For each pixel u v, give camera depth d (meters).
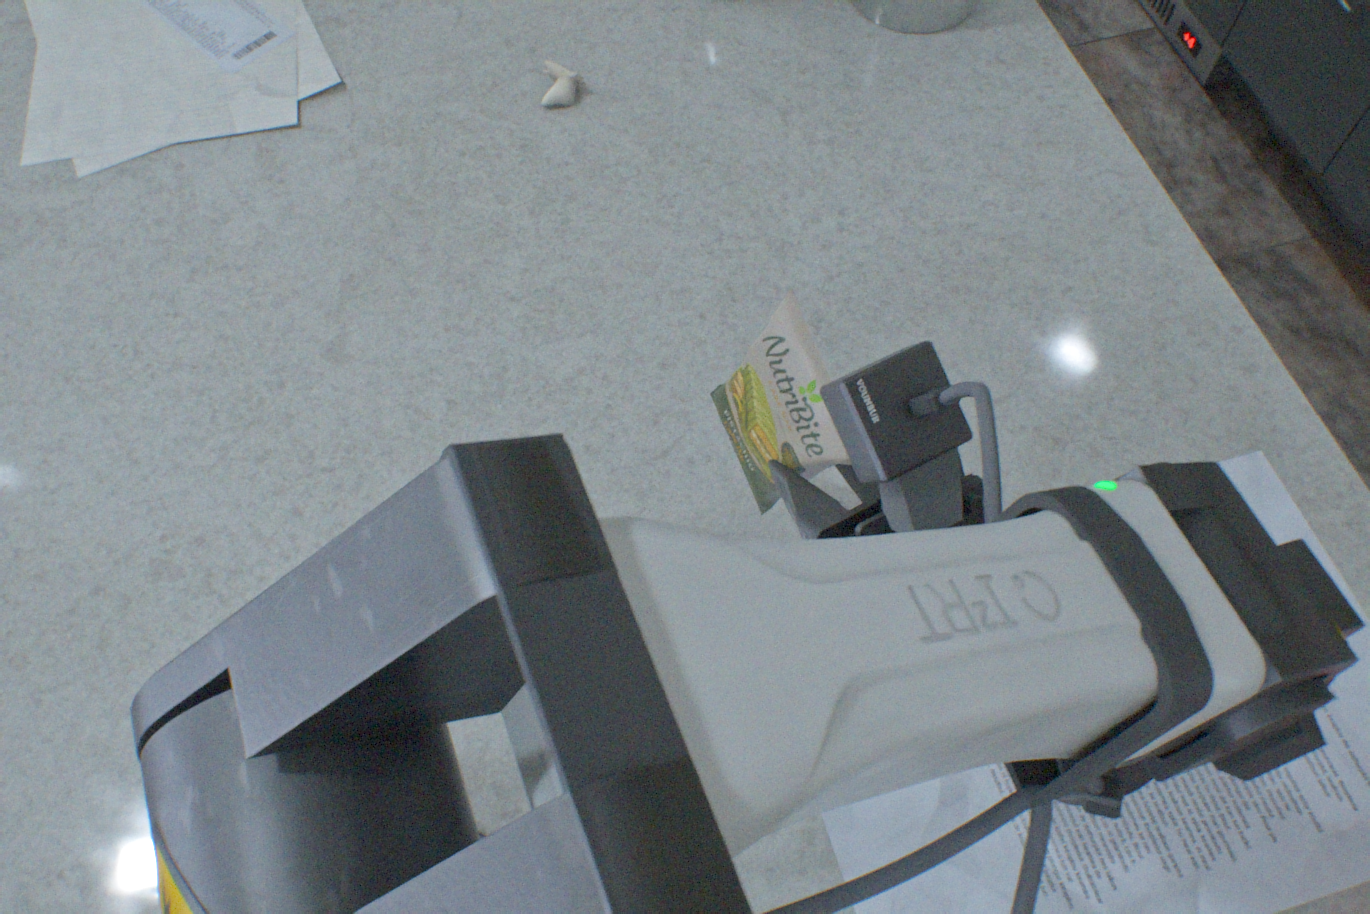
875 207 0.852
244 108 0.910
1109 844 0.621
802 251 0.832
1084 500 0.288
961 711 0.226
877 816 0.630
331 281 0.824
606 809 0.169
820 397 0.477
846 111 0.903
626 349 0.790
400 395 0.774
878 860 0.619
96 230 0.851
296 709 0.203
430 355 0.790
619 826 0.168
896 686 0.219
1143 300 0.806
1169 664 0.263
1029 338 0.791
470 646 0.201
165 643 0.687
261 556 0.715
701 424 0.759
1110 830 0.625
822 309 0.806
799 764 0.195
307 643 0.206
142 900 0.613
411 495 0.201
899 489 0.427
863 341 0.791
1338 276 2.056
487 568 0.189
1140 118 2.260
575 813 0.168
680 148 0.885
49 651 0.685
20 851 0.627
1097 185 0.860
